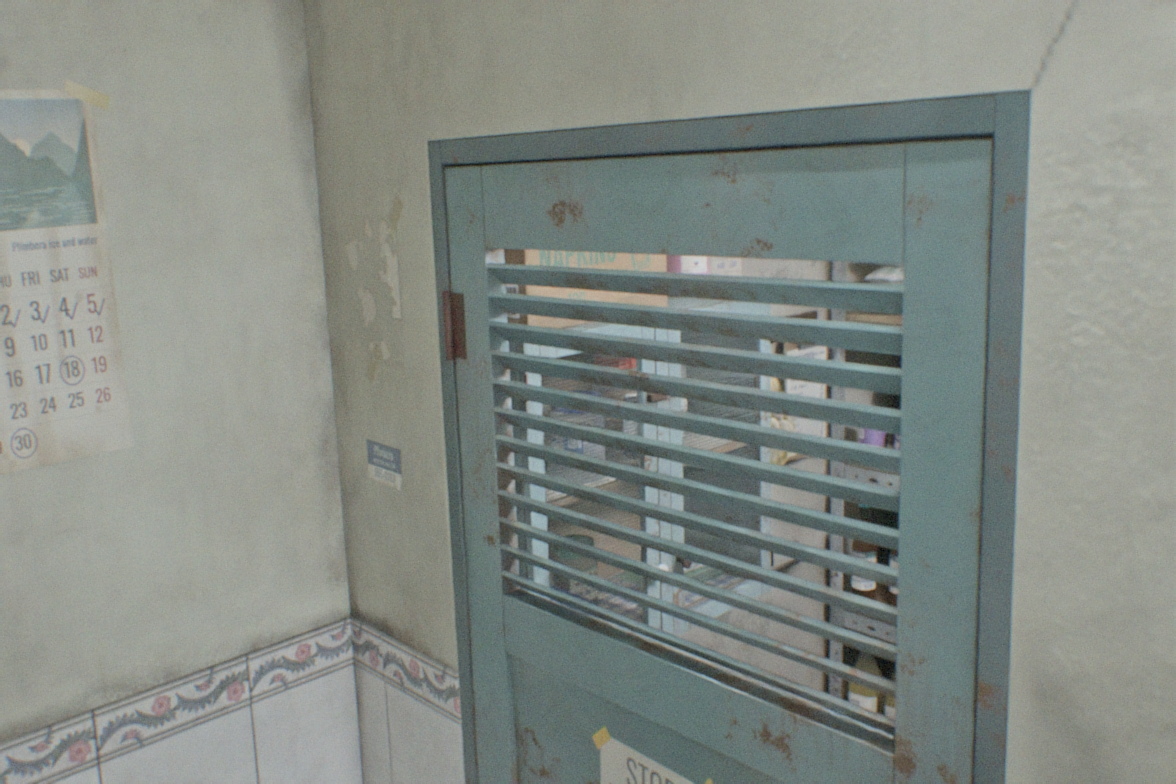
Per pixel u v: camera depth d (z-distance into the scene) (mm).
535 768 1590
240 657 1770
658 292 1285
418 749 1804
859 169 1035
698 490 1258
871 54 1004
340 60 1674
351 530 1864
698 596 2214
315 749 1891
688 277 1216
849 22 1016
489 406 1524
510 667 1594
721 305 2059
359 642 1895
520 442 1487
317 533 1848
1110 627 917
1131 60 840
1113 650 918
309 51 1737
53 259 1508
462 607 1644
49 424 1527
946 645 1039
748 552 2216
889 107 998
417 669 1763
